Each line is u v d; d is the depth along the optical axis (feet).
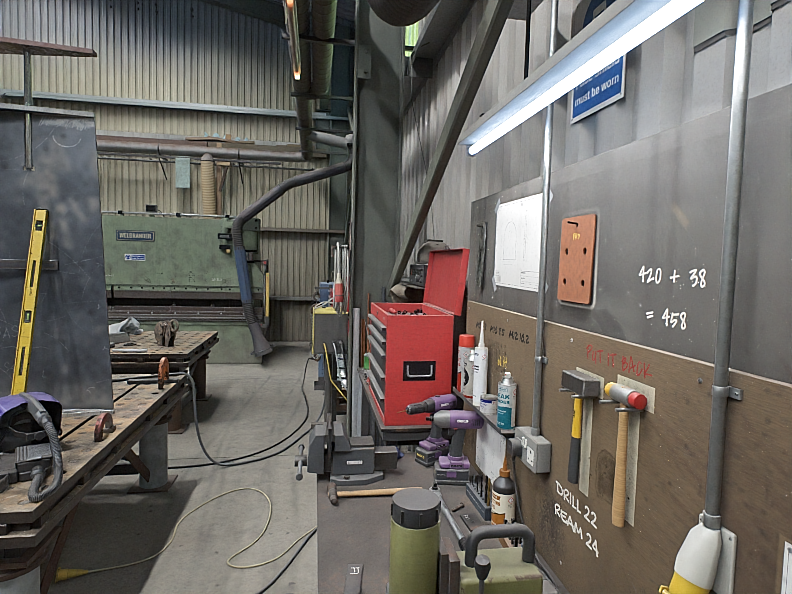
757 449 2.418
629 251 3.523
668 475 3.016
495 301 6.109
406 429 7.257
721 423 2.558
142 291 25.765
